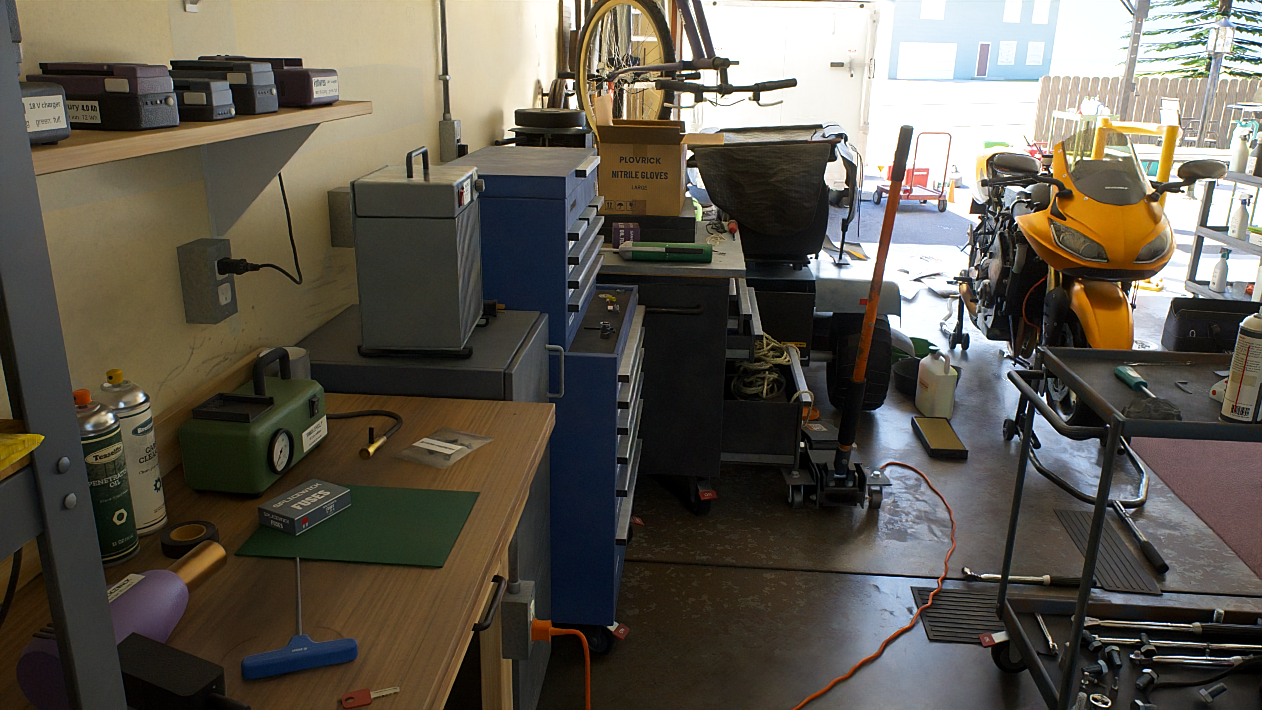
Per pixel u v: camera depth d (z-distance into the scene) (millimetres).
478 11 3119
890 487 3366
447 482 1317
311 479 1255
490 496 1278
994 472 3500
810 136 4510
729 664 2380
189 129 954
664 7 6875
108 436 1057
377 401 1612
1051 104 14889
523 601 1609
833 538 3006
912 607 2638
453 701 1875
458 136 2744
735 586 2727
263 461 1245
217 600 1029
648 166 3051
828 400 4198
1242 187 11368
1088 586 1849
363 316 1670
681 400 2988
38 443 489
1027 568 2848
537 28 4218
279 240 1707
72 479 526
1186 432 1738
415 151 1673
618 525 2332
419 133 2524
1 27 459
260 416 1262
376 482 1313
